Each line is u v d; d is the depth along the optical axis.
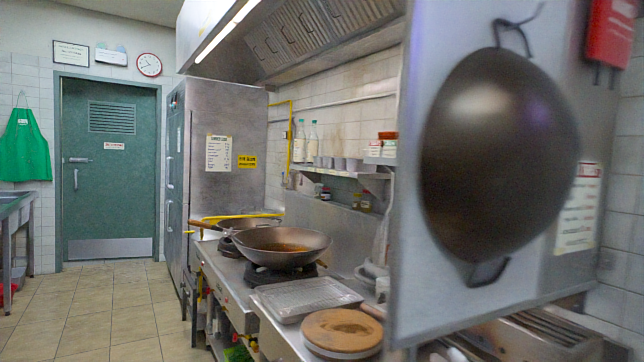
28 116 3.362
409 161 0.555
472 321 0.684
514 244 0.603
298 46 2.118
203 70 2.706
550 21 0.721
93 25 3.595
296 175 2.582
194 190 2.843
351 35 1.710
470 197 0.541
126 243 4.145
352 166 1.642
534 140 0.528
